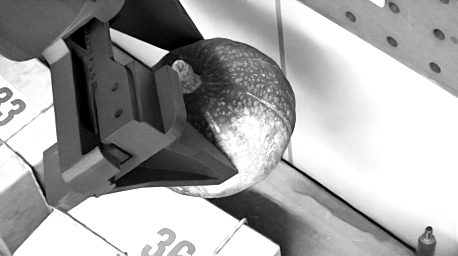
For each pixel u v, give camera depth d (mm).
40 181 671
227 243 618
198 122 426
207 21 674
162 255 616
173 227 625
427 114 570
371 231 705
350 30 523
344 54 585
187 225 626
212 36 685
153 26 459
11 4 348
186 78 430
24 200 671
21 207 674
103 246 622
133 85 350
